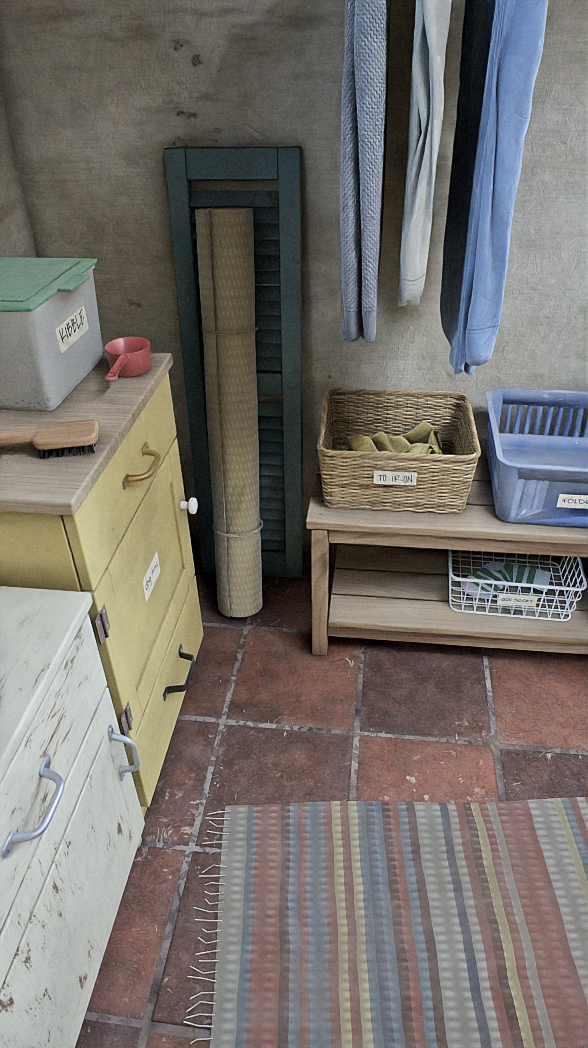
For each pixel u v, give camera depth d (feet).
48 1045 2.906
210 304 4.714
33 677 2.752
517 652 5.534
